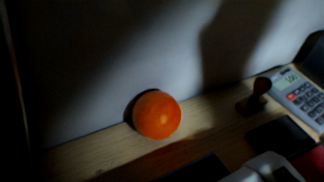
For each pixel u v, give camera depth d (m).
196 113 0.592
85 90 0.444
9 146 0.441
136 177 0.480
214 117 0.594
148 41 0.444
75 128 0.491
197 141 0.548
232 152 0.546
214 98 0.628
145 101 0.492
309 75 0.723
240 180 0.415
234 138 0.568
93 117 0.497
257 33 0.589
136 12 0.396
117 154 0.501
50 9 0.332
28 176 0.451
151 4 0.401
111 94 0.481
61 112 0.449
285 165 0.442
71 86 0.424
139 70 0.478
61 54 0.379
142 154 0.509
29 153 0.439
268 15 0.567
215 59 0.573
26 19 0.326
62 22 0.350
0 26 0.293
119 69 0.452
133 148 0.514
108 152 0.500
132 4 0.384
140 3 0.390
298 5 0.599
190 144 0.541
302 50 0.752
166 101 0.491
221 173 0.466
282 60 0.731
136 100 0.528
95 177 0.468
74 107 0.457
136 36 0.425
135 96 0.518
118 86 0.477
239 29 0.547
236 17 0.518
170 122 0.489
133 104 0.531
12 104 0.364
